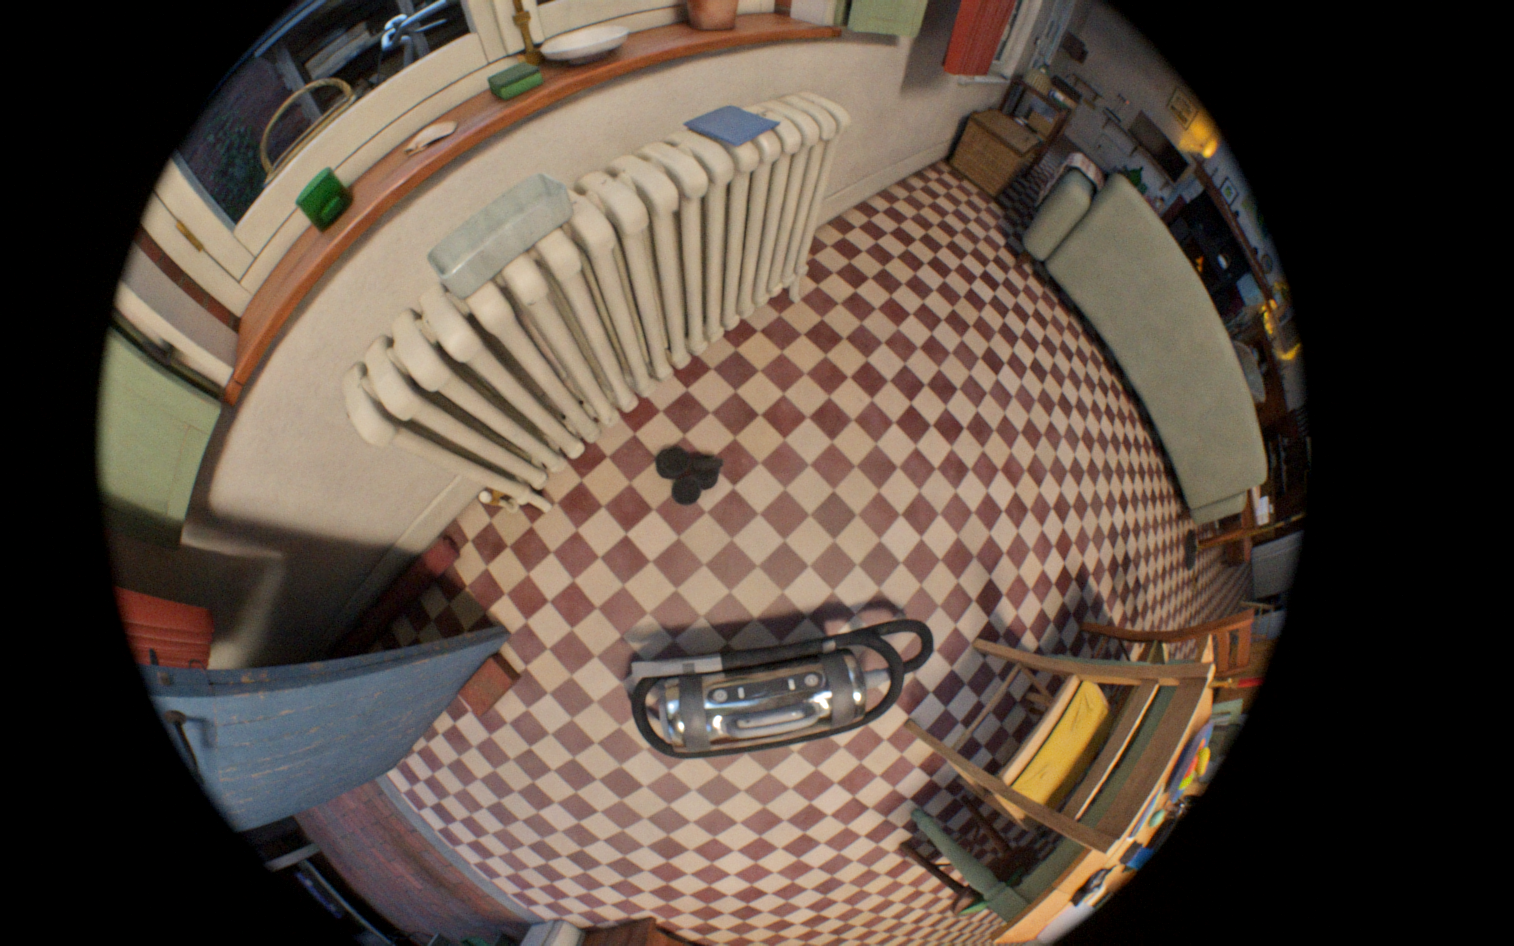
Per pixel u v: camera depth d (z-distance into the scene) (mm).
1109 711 445
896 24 466
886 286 1289
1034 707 838
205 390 204
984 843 663
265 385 332
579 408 855
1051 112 1264
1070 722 446
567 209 448
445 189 405
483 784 822
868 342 1221
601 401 894
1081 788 230
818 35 487
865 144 1068
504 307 465
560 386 730
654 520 1075
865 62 664
